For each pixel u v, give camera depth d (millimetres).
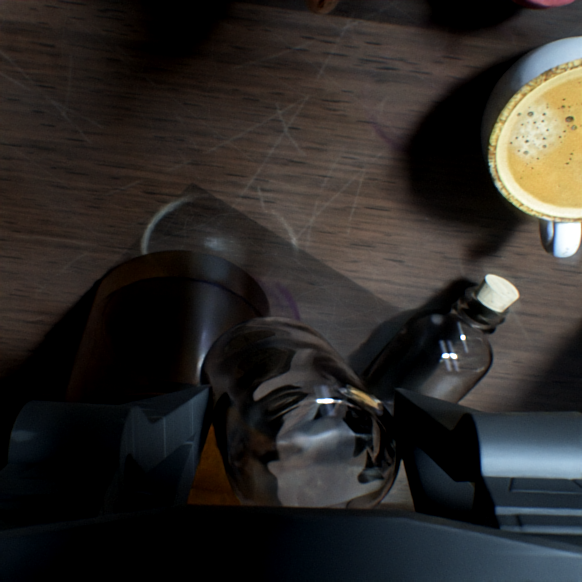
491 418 165
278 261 399
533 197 327
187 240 393
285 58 343
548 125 310
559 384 440
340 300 411
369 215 384
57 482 158
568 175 321
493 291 375
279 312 416
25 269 404
